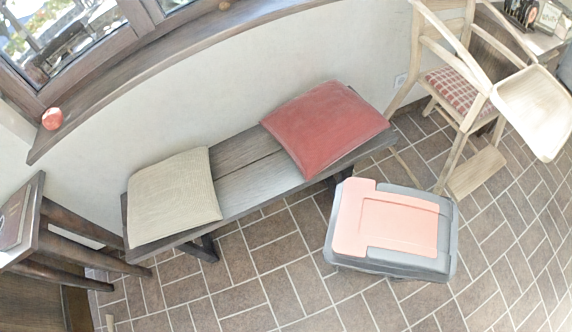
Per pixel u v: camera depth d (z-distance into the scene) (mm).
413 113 1273
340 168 796
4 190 715
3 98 542
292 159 840
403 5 661
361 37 765
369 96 1070
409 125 1248
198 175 786
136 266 1175
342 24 701
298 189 813
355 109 710
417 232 576
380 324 877
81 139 731
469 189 725
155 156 943
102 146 796
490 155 739
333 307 975
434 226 575
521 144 939
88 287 1128
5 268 581
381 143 771
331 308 976
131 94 684
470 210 940
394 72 973
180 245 911
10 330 667
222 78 762
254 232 1238
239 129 988
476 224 901
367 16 688
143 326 1155
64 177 826
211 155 946
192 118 858
